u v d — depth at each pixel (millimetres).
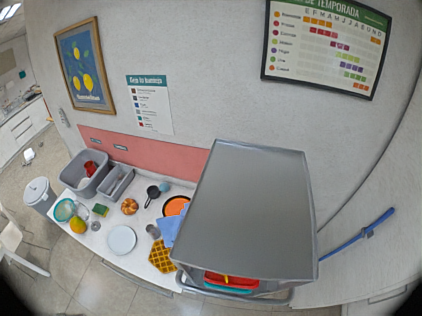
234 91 629
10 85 2102
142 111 791
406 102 419
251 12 453
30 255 972
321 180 771
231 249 368
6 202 1394
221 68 590
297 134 663
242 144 681
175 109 741
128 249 685
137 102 766
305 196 483
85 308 773
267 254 351
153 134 864
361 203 660
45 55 729
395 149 482
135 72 677
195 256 353
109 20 552
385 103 465
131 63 655
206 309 989
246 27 486
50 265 999
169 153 908
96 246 671
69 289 874
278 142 709
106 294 968
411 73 352
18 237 823
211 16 488
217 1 454
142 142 915
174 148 875
